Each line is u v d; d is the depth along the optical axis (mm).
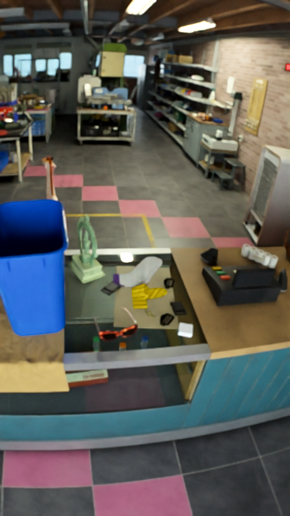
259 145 4507
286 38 3357
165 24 5367
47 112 6150
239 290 1273
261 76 4190
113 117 6783
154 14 4742
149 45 11778
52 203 1166
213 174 5228
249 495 1406
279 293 1335
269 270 1268
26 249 1241
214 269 1427
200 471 1533
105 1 4122
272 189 3247
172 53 8419
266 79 4073
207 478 1496
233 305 1318
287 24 3315
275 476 1497
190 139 5984
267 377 1382
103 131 6378
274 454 1618
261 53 4078
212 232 3804
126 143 6886
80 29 8117
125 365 1050
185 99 7212
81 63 8910
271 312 1299
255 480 1482
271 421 1816
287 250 1640
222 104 5362
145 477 1486
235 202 4665
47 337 1078
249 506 1350
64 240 939
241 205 4599
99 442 1470
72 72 9020
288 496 1384
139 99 12123
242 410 1559
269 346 1151
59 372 1008
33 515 1220
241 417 1619
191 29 4931
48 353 1021
